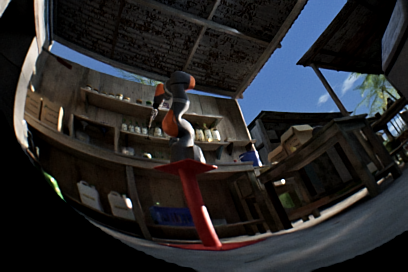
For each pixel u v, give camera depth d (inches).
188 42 115.01
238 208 61.89
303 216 54.52
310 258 5.95
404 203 10.05
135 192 39.09
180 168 45.82
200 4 106.27
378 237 4.38
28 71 17.31
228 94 133.36
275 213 53.50
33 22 20.15
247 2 111.97
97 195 30.30
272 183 67.89
